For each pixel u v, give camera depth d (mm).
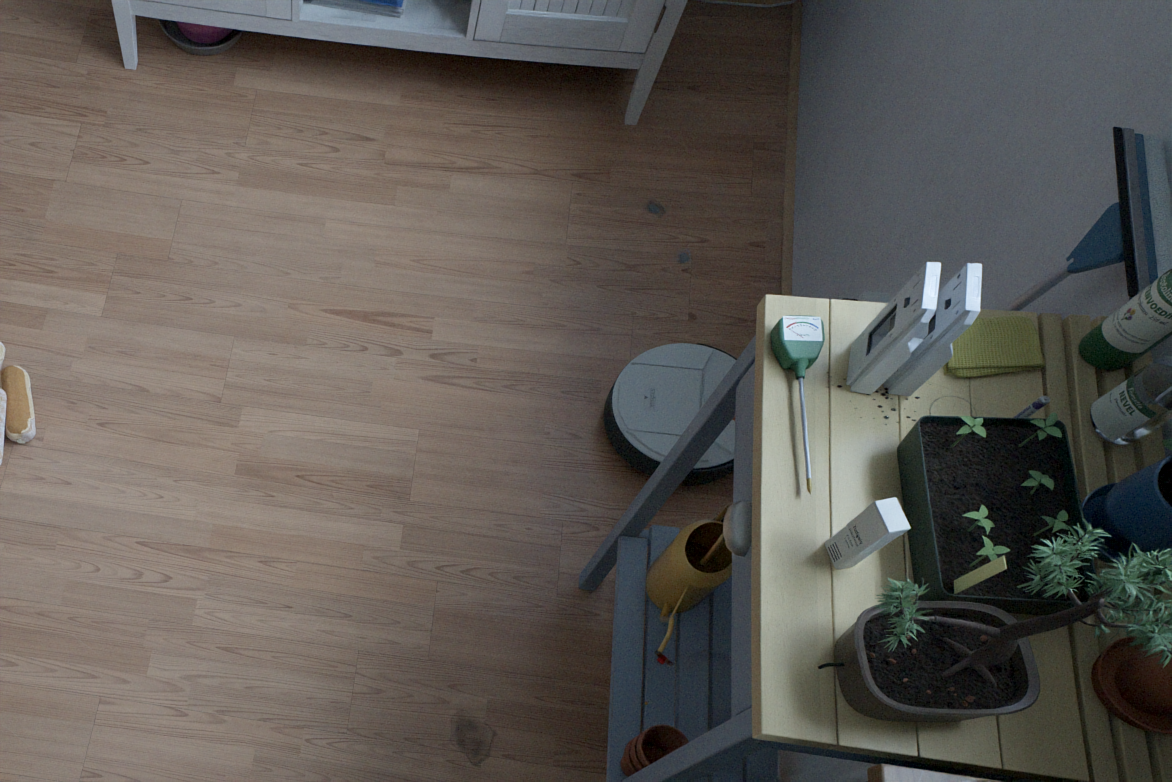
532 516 1977
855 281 1880
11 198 2275
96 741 1808
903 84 1860
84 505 1990
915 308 1021
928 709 933
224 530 1969
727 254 2205
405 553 1948
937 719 966
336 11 2233
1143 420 1051
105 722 1821
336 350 2127
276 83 2398
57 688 1846
